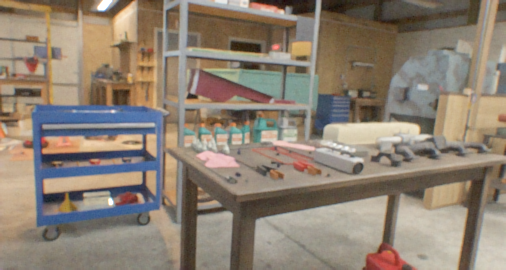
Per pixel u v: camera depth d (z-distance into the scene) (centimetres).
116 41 873.7
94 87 964.5
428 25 769.7
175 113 782.8
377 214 299.6
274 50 847.1
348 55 758.4
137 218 248.8
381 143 170.2
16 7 831.2
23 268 189.8
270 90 475.1
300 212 294.4
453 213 312.7
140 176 370.4
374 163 142.7
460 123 312.3
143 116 230.5
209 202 272.9
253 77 458.3
